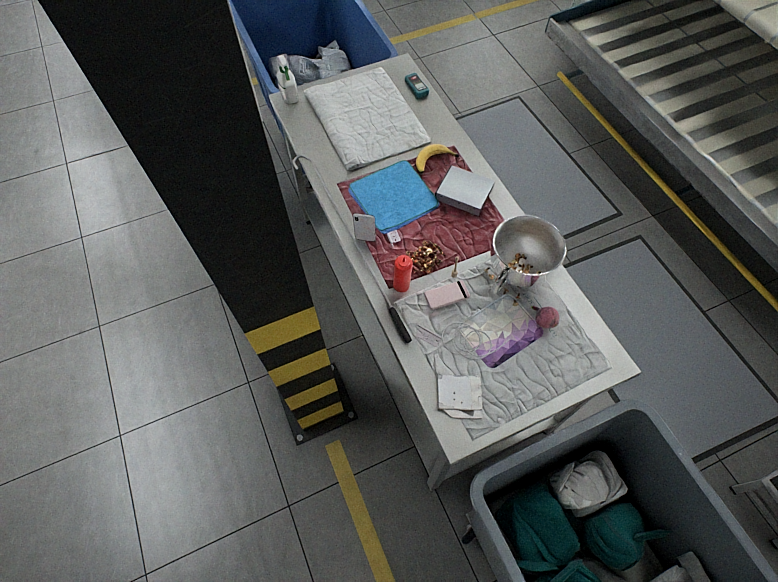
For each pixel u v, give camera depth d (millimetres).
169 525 2136
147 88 699
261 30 2881
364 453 2272
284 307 1335
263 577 2042
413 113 2095
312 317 1447
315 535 2113
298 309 1375
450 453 1437
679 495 1543
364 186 1907
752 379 2424
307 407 2067
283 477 2225
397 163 1961
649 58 2961
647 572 1677
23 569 2065
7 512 2167
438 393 1507
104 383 2437
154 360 2493
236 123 805
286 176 3064
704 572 1523
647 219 2894
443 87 3441
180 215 915
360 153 1973
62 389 2425
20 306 2642
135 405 2384
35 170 3091
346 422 2323
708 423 2324
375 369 2464
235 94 763
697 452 2262
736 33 3056
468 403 1491
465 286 1681
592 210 2916
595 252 2783
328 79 2206
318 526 2129
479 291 1690
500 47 3639
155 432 2323
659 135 2651
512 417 1484
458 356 1578
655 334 2538
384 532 2117
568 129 3242
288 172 3079
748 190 2480
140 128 743
